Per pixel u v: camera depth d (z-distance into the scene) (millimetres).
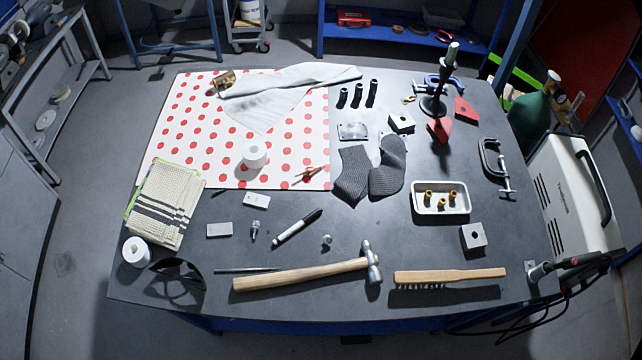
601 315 1294
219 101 958
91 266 1494
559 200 747
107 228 1631
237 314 628
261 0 2074
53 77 1970
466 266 687
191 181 758
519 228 738
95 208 1699
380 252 710
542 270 601
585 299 1377
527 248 705
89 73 2067
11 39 1164
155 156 842
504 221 750
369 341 1275
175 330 1355
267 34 2660
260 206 762
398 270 686
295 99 958
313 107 945
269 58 2456
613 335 1194
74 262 1494
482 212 765
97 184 1794
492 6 2414
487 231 736
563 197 728
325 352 1335
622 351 1103
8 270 1095
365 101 969
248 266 688
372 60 2467
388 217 758
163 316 1389
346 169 825
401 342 1354
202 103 954
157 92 2255
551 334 1293
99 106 2197
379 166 831
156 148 857
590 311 1326
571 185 698
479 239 703
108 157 1913
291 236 729
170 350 1296
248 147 809
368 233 735
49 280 1409
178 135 883
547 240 715
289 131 892
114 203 1724
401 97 986
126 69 2450
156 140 874
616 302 1318
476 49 2308
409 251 711
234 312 630
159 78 2350
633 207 1303
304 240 724
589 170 728
